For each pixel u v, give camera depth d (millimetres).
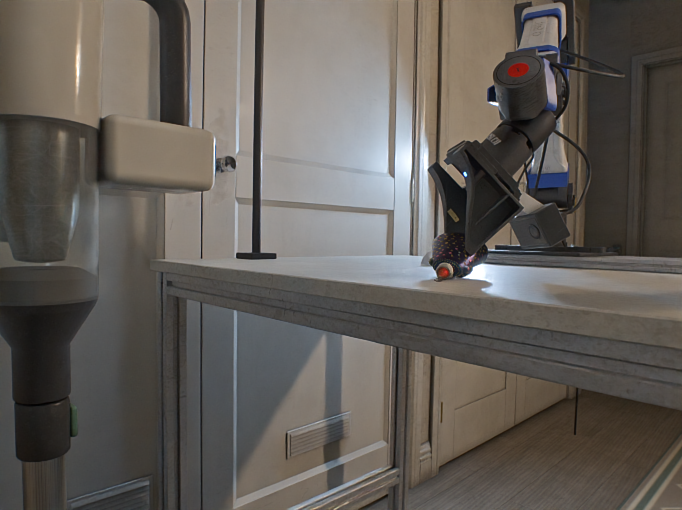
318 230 1345
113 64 954
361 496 1225
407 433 1338
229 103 1125
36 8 362
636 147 3123
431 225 1687
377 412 1550
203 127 1084
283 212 1260
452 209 638
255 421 1227
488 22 1912
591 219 3350
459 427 1874
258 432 1234
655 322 303
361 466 1493
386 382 1568
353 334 517
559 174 896
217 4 1092
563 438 2082
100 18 409
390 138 1535
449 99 1735
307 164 1300
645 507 1517
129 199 989
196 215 1081
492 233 571
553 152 888
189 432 1090
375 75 1477
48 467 406
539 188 930
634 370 328
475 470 1785
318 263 855
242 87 1160
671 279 618
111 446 982
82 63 388
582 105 2553
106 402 973
